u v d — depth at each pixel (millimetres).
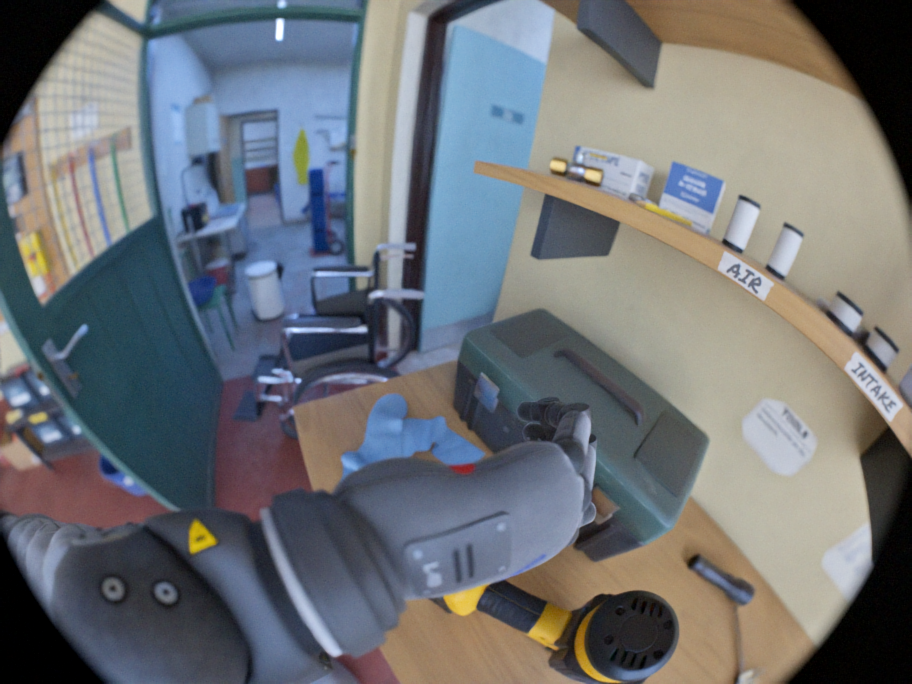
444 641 227
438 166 1285
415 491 85
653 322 443
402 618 248
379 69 1009
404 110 1085
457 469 98
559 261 606
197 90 1794
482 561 85
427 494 85
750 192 231
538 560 98
